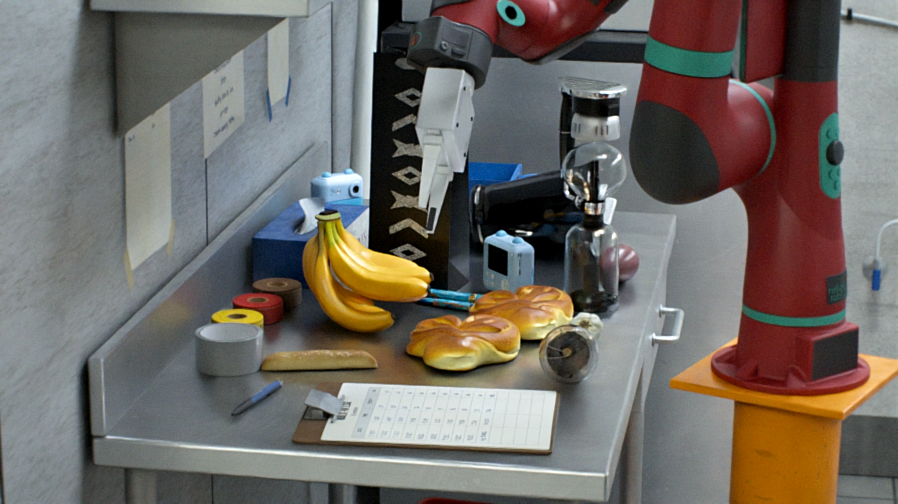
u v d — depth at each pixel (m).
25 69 2.373
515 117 4.094
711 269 4.112
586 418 2.740
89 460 2.672
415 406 2.759
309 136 3.803
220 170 3.220
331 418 2.710
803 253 2.756
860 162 4.831
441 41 2.689
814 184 2.745
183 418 2.716
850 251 4.886
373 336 3.061
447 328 2.944
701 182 2.641
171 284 2.939
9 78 2.325
